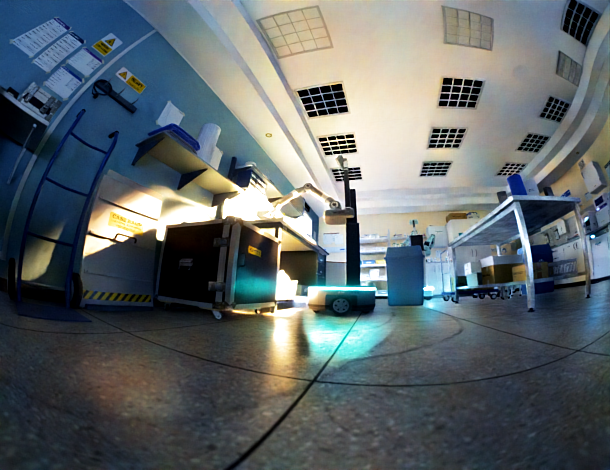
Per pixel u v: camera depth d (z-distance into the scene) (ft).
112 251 3.322
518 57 3.462
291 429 0.716
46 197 2.142
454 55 4.868
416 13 3.417
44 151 1.886
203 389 1.032
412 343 2.303
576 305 2.379
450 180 14.308
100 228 3.127
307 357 1.900
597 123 2.750
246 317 4.507
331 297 5.885
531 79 4.236
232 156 7.764
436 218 17.303
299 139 10.327
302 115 9.100
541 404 0.416
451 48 4.580
